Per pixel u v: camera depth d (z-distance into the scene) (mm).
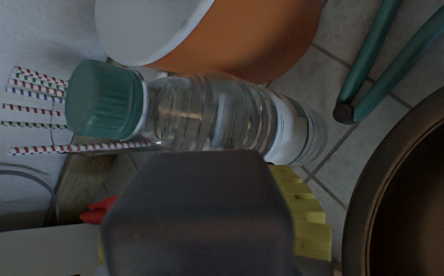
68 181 472
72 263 405
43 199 492
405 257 175
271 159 193
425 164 167
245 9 179
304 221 88
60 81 278
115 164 503
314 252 73
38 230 415
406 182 169
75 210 530
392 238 174
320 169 259
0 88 330
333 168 251
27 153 261
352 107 226
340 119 228
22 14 294
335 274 223
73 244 433
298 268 64
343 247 158
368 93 216
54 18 319
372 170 152
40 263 375
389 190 160
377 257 163
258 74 267
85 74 112
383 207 163
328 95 260
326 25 266
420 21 211
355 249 153
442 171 170
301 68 280
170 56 189
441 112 131
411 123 140
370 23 238
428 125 135
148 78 244
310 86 272
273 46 231
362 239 152
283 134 186
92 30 357
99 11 240
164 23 174
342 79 252
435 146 159
